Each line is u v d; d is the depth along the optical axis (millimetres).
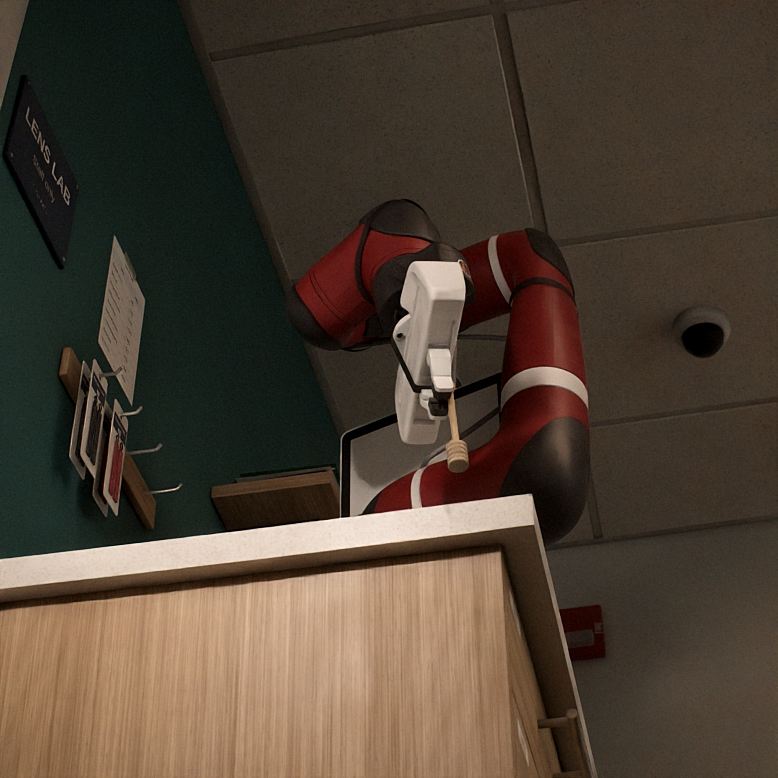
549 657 1405
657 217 3156
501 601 1226
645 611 3894
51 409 1870
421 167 3034
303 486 2492
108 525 2015
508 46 2819
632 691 3761
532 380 1873
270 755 1175
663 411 3639
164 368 2361
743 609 3846
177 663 1242
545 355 1900
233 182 2962
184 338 2492
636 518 3969
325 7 2732
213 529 2506
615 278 3290
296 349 3330
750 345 3468
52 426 1866
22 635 1285
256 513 2544
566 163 3037
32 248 1875
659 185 3088
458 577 1247
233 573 1284
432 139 2979
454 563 1256
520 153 3021
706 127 2973
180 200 2573
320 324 1750
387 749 1162
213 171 2819
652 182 3081
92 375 1914
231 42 2784
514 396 1872
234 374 2779
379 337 1909
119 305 2177
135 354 2221
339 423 3629
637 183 3082
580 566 4013
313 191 3073
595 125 2964
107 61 2266
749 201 3127
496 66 2847
